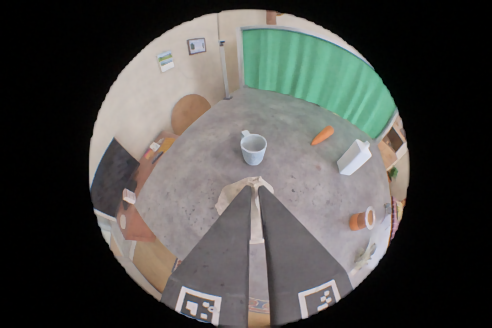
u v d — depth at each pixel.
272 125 0.572
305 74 0.584
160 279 0.554
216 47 0.977
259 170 0.432
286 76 0.670
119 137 0.507
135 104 0.547
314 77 0.559
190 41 0.552
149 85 0.579
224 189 0.314
